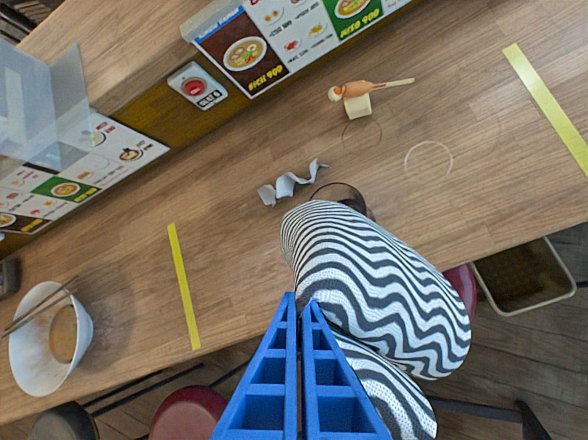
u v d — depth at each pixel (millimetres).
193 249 619
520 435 1079
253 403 82
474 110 463
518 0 465
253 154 602
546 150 421
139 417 1700
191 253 619
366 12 493
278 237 552
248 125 618
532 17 454
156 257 652
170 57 462
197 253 614
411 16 526
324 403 82
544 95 432
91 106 497
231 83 547
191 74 487
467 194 448
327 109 557
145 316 637
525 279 1142
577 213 397
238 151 617
